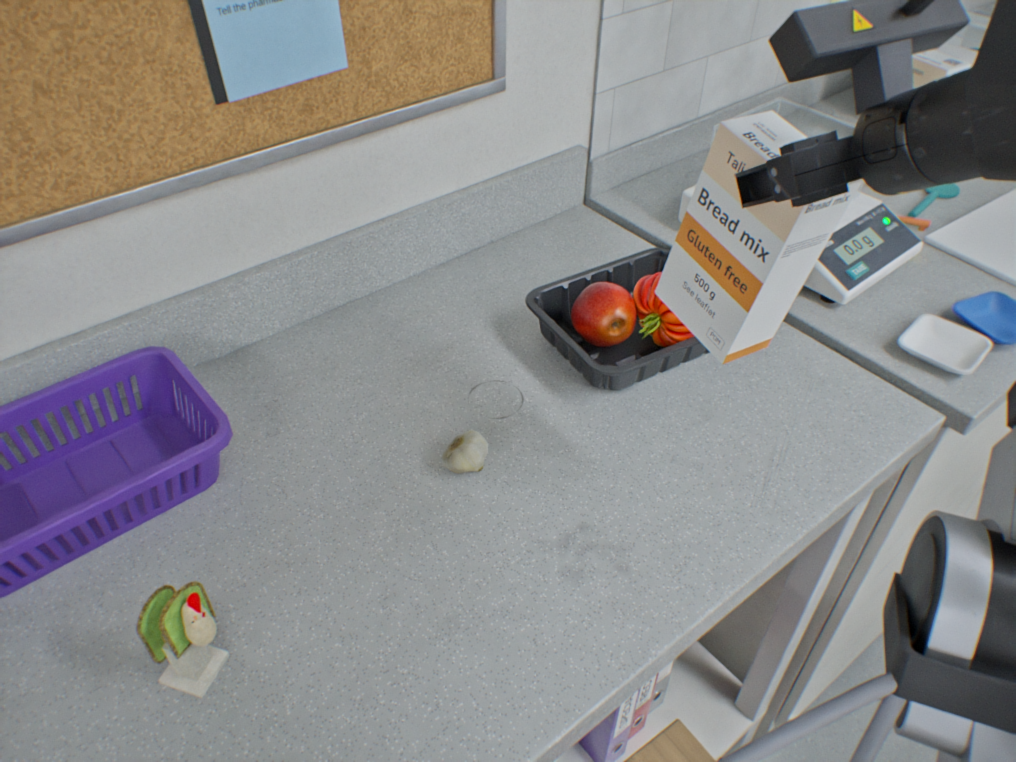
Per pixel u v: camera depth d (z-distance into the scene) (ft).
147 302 2.806
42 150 2.304
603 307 2.891
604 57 3.543
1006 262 3.491
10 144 2.245
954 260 3.561
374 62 2.824
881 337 3.150
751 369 3.005
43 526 2.145
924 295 3.362
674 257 2.120
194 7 2.348
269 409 2.835
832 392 2.910
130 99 2.379
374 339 3.133
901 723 0.902
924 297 3.351
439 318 3.235
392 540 2.412
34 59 2.172
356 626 2.195
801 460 2.659
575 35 3.397
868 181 1.542
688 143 4.244
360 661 2.118
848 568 3.619
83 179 2.417
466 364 3.022
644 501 2.527
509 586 2.292
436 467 2.632
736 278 1.942
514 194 3.586
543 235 3.710
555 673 2.094
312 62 2.669
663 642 2.162
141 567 2.338
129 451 2.674
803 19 1.424
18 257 2.454
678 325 2.889
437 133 3.212
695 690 4.512
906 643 0.884
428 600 2.257
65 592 2.275
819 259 3.253
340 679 2.081
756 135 1.818
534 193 3.666
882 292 3.377
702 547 2.396
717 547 2.396
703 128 4.257
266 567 2.338
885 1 1.496
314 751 1.943
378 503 2.518
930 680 0.859
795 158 1.484
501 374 2.978
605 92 3.667
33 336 2.615
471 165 3.419
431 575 2.319
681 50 3.844
